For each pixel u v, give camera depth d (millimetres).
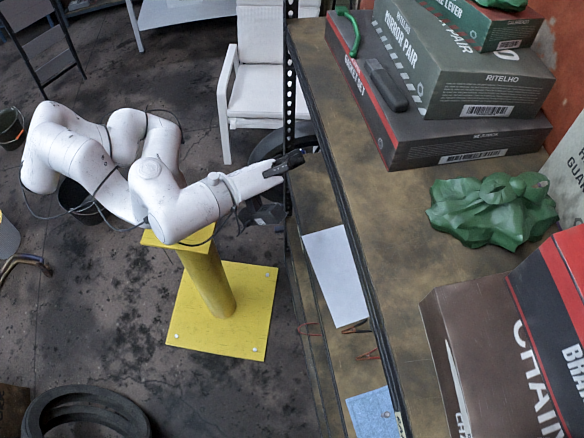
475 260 520
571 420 319
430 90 521
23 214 2144
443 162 608
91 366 1677
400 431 430
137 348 1748
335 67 746
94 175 637
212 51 3034
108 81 2846
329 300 1036
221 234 2105
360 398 892
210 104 2665
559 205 543
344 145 630
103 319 1816
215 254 1339
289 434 1560
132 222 668
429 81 519
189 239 1104
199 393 1648
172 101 2687
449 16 537
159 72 2885
